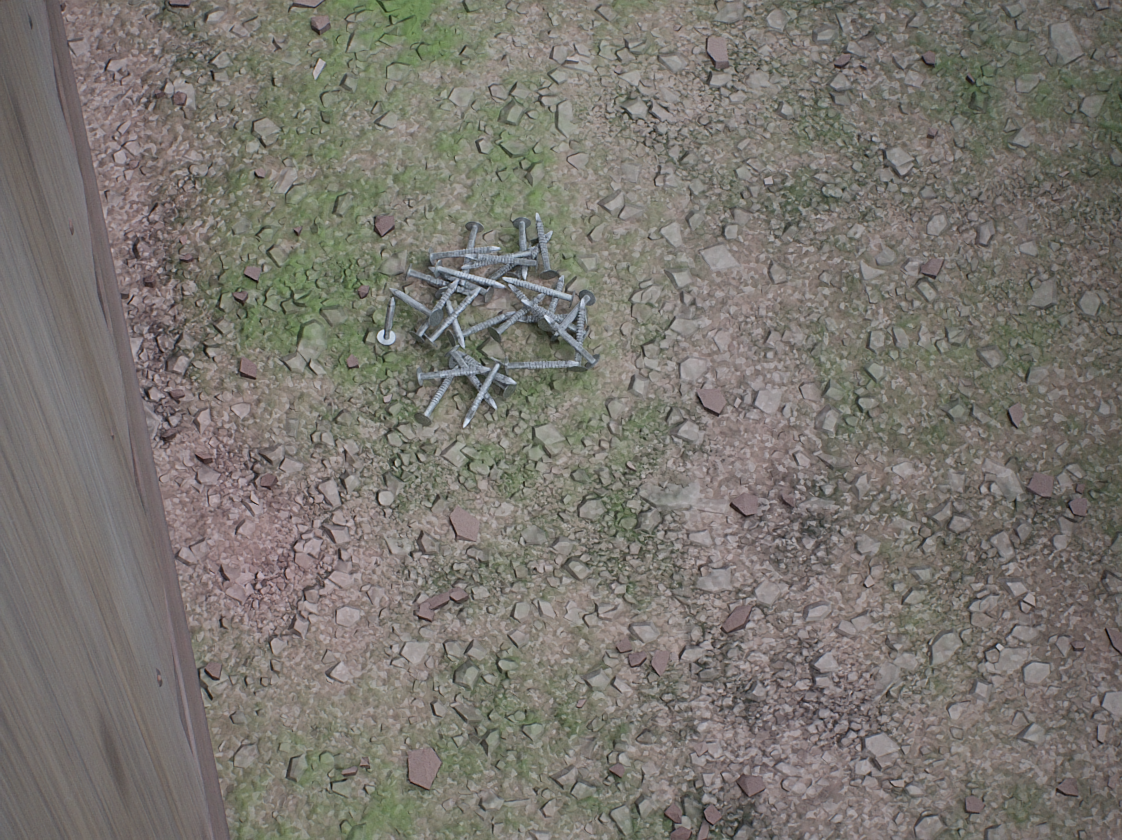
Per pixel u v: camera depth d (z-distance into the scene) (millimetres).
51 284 916
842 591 1354
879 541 1366
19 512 622
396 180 1476
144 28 1527
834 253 1451
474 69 1510
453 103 1499
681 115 1493
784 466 1388
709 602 1350
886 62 1510
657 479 1385
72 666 675
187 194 1473
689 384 1412
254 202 1468
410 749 1314
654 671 1332
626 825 1294
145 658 963
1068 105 1495
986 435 1395
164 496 1384
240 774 1310
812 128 1489
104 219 1450
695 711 1323
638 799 1300
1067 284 1439
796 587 1355
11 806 495
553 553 1364
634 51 1514
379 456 1393
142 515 1128
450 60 1514
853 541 1366
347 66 1512
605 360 1419
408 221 1462
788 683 1329
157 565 1162
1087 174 1472
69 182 1208
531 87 1504
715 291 1439
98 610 826
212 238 1458
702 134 1488
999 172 1472
